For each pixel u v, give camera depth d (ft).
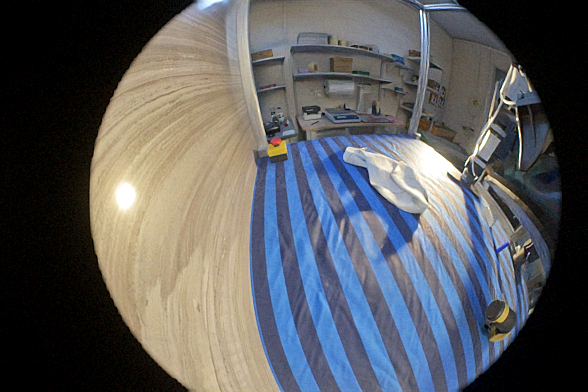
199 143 0.451
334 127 3.831
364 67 3.734
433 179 1.343
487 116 2.966
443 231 0.875
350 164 1.514
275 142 1.441
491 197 1.711
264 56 2.278
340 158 1.604
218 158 0.649
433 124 5.321
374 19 1.803
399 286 0.653
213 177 0.582
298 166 1.510
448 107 5.399
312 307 0.608
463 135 5.208
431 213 1.012
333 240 0.906
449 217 0.962
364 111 5.155
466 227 0.857
